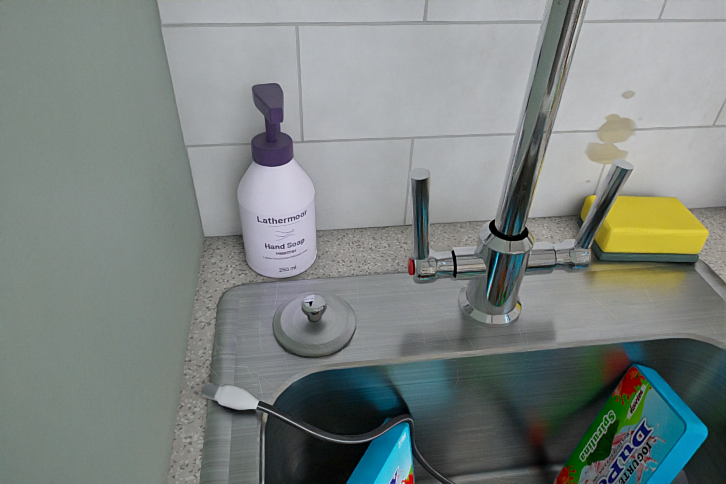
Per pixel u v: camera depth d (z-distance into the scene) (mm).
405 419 422
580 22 297
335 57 422
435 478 507
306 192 437
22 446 165
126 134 291
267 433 366
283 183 423
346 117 456
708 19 445
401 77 440
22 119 178
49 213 193
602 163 524
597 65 458
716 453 451
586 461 465
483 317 432
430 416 451
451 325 433
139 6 334
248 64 416
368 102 450
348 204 514
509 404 457
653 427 407
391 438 418
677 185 557
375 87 442
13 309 165
